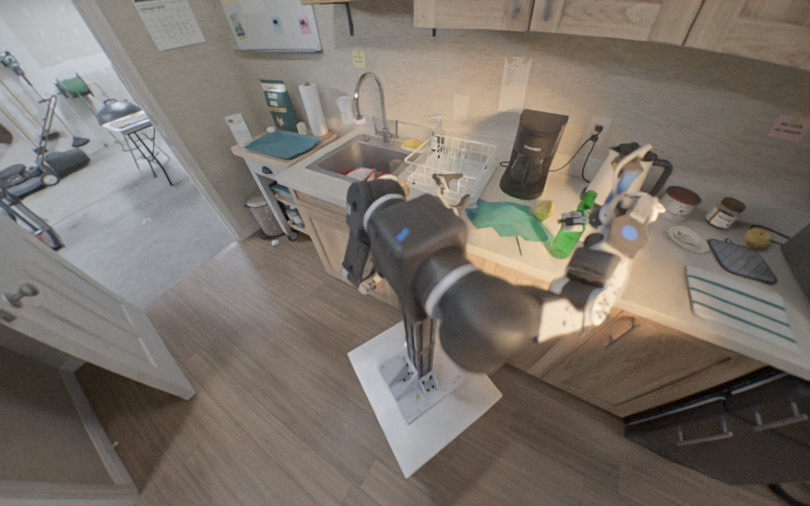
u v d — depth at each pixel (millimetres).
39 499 656
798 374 484
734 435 689
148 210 2523
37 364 1173
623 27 504
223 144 1751
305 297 1703
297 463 1072
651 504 904
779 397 527
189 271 1900
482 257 859
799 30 359
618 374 893
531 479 1003
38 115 3174
